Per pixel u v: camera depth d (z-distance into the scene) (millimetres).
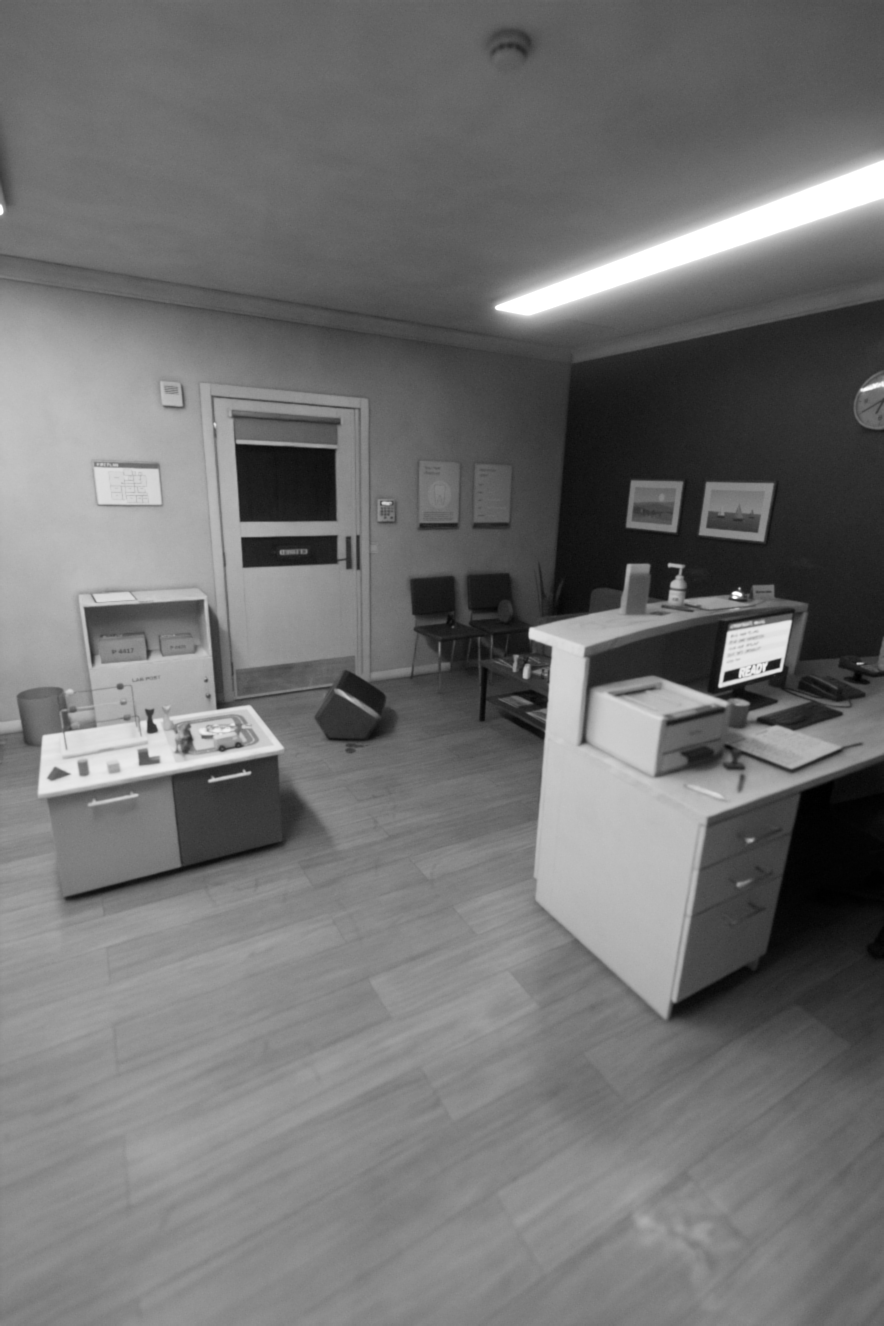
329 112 1931
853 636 3650
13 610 3829
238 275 3543
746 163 2161
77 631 4032
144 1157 1546
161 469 4025
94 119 2007
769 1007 2049
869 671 2949
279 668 4782
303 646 4833
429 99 1850
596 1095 1737
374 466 4727
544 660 4354
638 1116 1682
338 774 3565
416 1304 1286
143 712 4023
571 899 2333
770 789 1925
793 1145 1619
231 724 2898
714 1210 1469
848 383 3509
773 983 2149
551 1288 1318
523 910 2478
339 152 2167
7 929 2295
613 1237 1410
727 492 4214
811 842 3016
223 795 2639
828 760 2144
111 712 3927
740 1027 1969
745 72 1689
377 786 3440
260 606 4584
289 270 3431
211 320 3943
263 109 1925
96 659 4008
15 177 2425
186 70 1749
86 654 4093
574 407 5388
